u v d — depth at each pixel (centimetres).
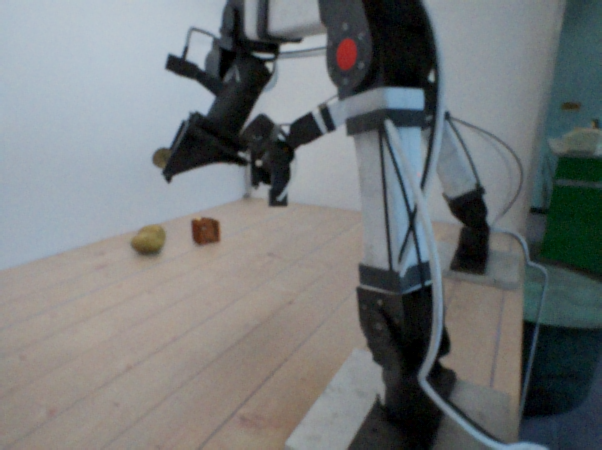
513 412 48.8
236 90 58.8
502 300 77.7
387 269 40.5
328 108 83.6
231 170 153.3
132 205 115.9
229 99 58.8
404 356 42.8
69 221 100.1
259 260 96.2
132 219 116.6
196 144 57.2
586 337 149.0
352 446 39.9
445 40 118.8
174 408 48.6
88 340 62.4
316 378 54.4
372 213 41.6
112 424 46.0
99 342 61.9
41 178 92.7
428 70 41.0
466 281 86.2
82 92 98.3
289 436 44.7
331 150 143.7
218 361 57.7
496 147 79.8
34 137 90.2
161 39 116.5
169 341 62.5
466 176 86.7
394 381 41.8
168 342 62.2
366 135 40.3
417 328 40.6
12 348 60.0
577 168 204.4
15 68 84.9
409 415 41.8
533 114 113.0
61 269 89.1
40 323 67.0
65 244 100.0
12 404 48.8
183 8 121.9
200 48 130.3
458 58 118.3
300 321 68.9
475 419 45.1
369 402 47.4
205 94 135.3
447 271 87.5
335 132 141.4
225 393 51.3
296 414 48.0
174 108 124.4
